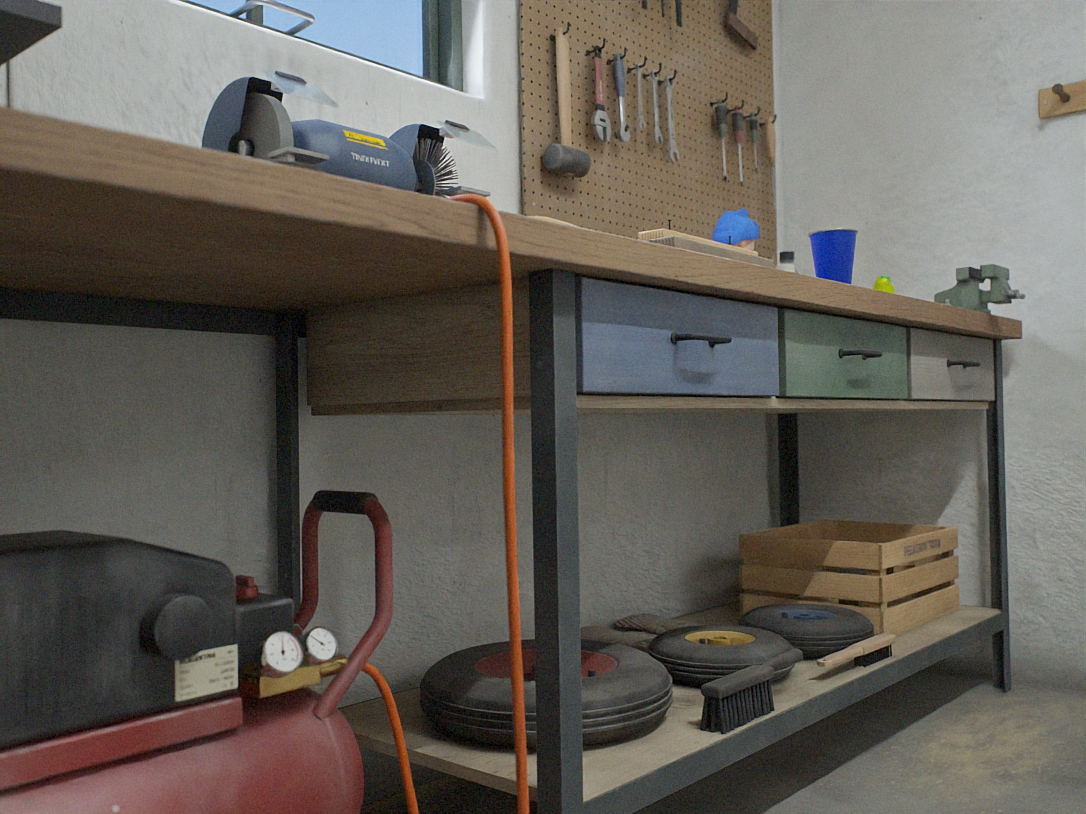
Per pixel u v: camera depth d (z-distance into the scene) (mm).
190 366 1523
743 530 2702
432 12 2061
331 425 1713
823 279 1654
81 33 1414
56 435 1373
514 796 1774
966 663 2565
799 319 1675
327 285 1326
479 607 1964
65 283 1269
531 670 1673
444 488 1903
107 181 768
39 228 926
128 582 984
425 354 1415
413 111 1869
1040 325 2454
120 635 976
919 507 2647
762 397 1644
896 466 2688
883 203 2715
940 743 2024
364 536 1759
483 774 1346
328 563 1701
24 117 724
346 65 1756
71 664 942
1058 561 2425
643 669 1531
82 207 843
